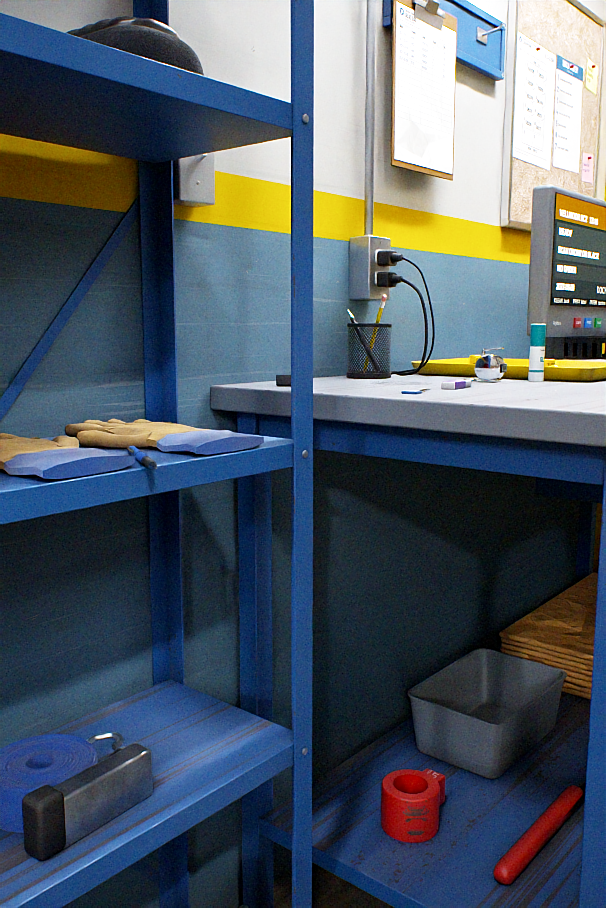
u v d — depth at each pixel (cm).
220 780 98.8
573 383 134.3
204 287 126.6
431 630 191.5
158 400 120.5
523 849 125.3
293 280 98.1
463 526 198.3
